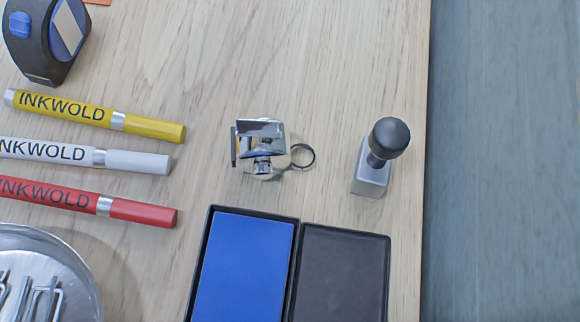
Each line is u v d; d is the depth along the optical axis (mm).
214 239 378
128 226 391
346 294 382
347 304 379
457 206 427
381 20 492
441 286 434
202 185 409
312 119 442
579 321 246
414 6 503
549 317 271
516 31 369
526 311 294
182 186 408
